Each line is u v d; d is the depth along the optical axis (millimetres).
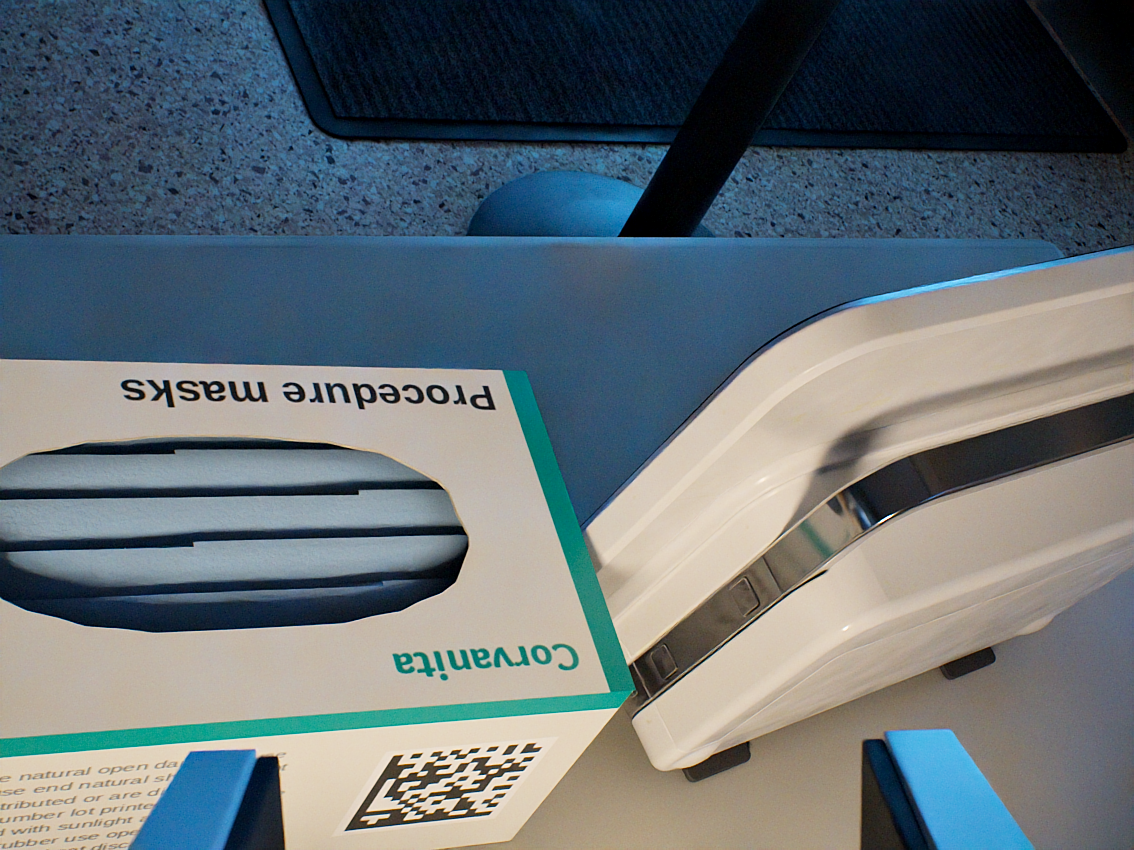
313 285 589
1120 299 447
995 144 2251
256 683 387
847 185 2073
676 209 1655
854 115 2159
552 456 463
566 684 419
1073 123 2354
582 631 431
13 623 373
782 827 524
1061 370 488
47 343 531
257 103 1763
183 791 146
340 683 395
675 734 487
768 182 2015
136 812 402
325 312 583
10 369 414
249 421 431
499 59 1951
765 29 1507
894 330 393
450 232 1754
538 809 495
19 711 361
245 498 424
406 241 621
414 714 402
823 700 521
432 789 440
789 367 389
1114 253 447
